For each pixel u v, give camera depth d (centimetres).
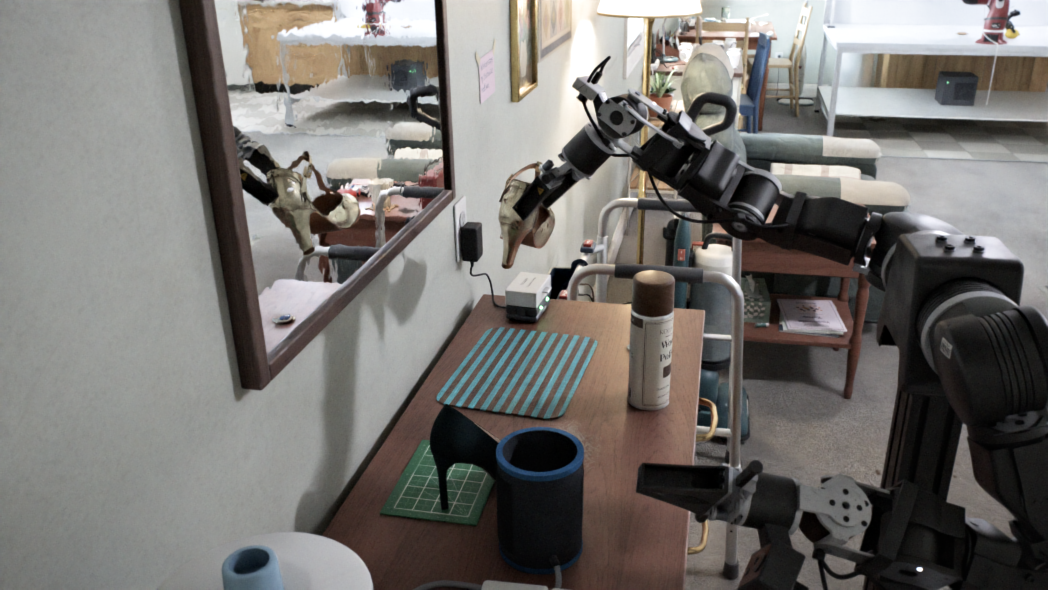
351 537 110.4
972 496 257.1
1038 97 704.8
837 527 83.3
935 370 90.8
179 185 79.7
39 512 65.5
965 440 284.8
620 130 116.7
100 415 71.4
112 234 71.3
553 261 274.4
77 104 66.3
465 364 152.9
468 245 167.9
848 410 303.0
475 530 111.4
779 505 83.9
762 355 342.0
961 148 646.7
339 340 117.2
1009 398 80.3
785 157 402.6
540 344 159.8
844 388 309.6
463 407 139.6
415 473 122.7
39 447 65.0
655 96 464.1
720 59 350.5
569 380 147.1
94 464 71.1
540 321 169.7
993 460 82.4
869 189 330.8
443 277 161.3
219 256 87.1
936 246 95.5
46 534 66.3
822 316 319.6
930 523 84.0
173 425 81.4
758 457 277.0
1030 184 557.3
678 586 101.6
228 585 60.7
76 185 66.8
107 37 69.0
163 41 76.0
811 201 116.9
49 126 63.7
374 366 130.4
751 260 297.9
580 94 119.6
